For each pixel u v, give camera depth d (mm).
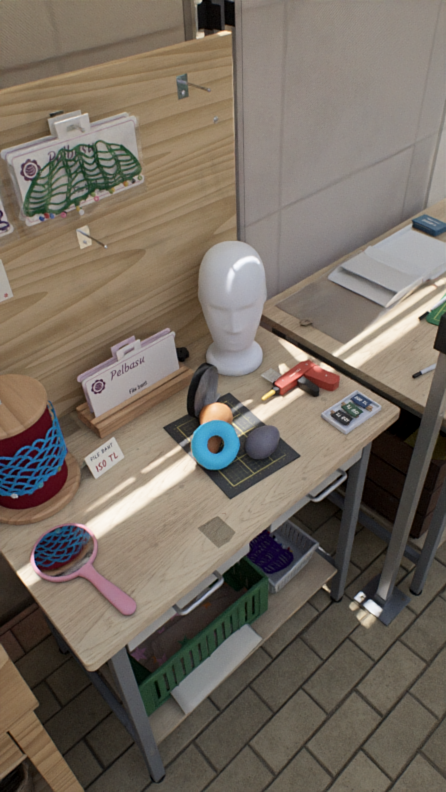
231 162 1289
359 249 1854
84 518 1116
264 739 1547
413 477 1406
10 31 970
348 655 1694
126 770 1509
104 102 1027
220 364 1391
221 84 1173
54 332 1189
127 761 1523
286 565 1698
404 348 1493
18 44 987
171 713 1434
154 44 1150
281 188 1589
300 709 1595
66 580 1019
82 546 1060
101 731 1576
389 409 1295
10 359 1150
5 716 870
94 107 1019
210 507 1123
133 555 1054
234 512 1113
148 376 1325
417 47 1692
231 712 1597
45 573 1024
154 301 1334
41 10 986
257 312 1288
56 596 1003
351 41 1502
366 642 1719
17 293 1091
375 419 1275
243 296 1235
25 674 1691
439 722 1567
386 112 1737
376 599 1800
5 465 1014
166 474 1186
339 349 1500
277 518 1127
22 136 961
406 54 1673
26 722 921
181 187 1229
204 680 1463
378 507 1796
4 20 957
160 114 1112
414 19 1625
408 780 1472
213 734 1561
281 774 1489
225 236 1387
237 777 1488
